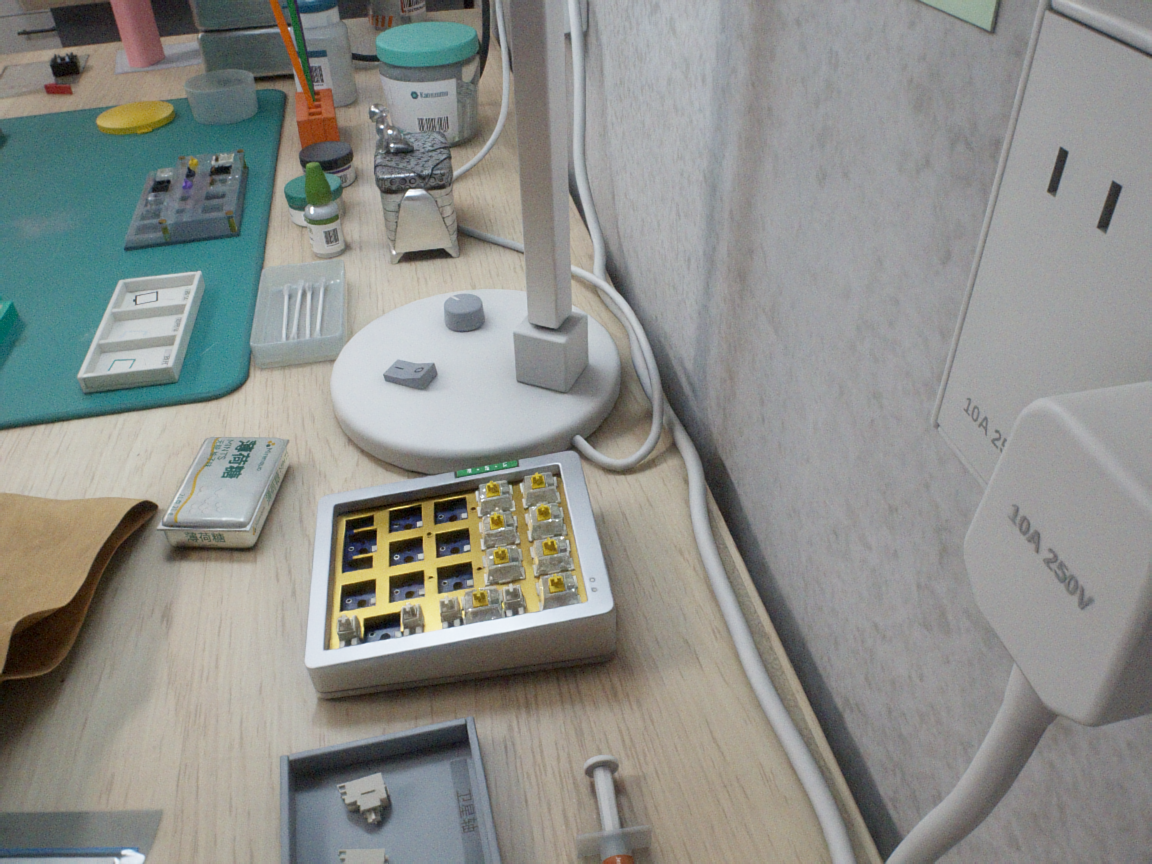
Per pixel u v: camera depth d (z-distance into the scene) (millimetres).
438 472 429
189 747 323
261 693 341
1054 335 147
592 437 454
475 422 433
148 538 405
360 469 439
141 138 774
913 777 293
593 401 449
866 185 269
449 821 298
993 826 248
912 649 282
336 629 345
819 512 340
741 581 380
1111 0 131
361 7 1276
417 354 478
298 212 631
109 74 927
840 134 280
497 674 342
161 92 876
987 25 200
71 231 638
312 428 464
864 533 305
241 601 376
